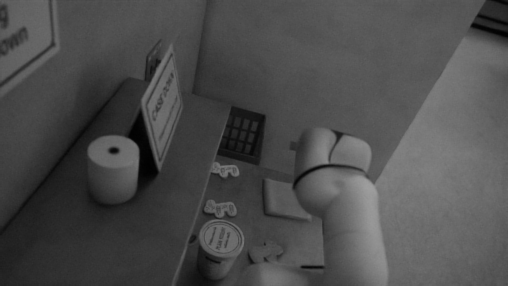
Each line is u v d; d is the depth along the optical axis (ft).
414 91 5.990
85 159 2.154
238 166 4.654
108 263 1.718
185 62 5.144
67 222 1.825
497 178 11.444
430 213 9.498
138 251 1.798
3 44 1.380
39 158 1.903
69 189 1.973
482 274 8.358
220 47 5.941
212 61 6.097
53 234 1.761
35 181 1.925
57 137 2.035
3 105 1.506
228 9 5.579
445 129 13.009
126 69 2.844
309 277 1.765
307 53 5.831
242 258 3.676
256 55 5.949
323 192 1.820
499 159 12.332
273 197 4.346
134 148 1.931
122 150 1.902
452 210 9.792
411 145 11.711
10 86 1.485
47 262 1.655
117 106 2.579
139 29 2.895
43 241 1.724
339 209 1.767
